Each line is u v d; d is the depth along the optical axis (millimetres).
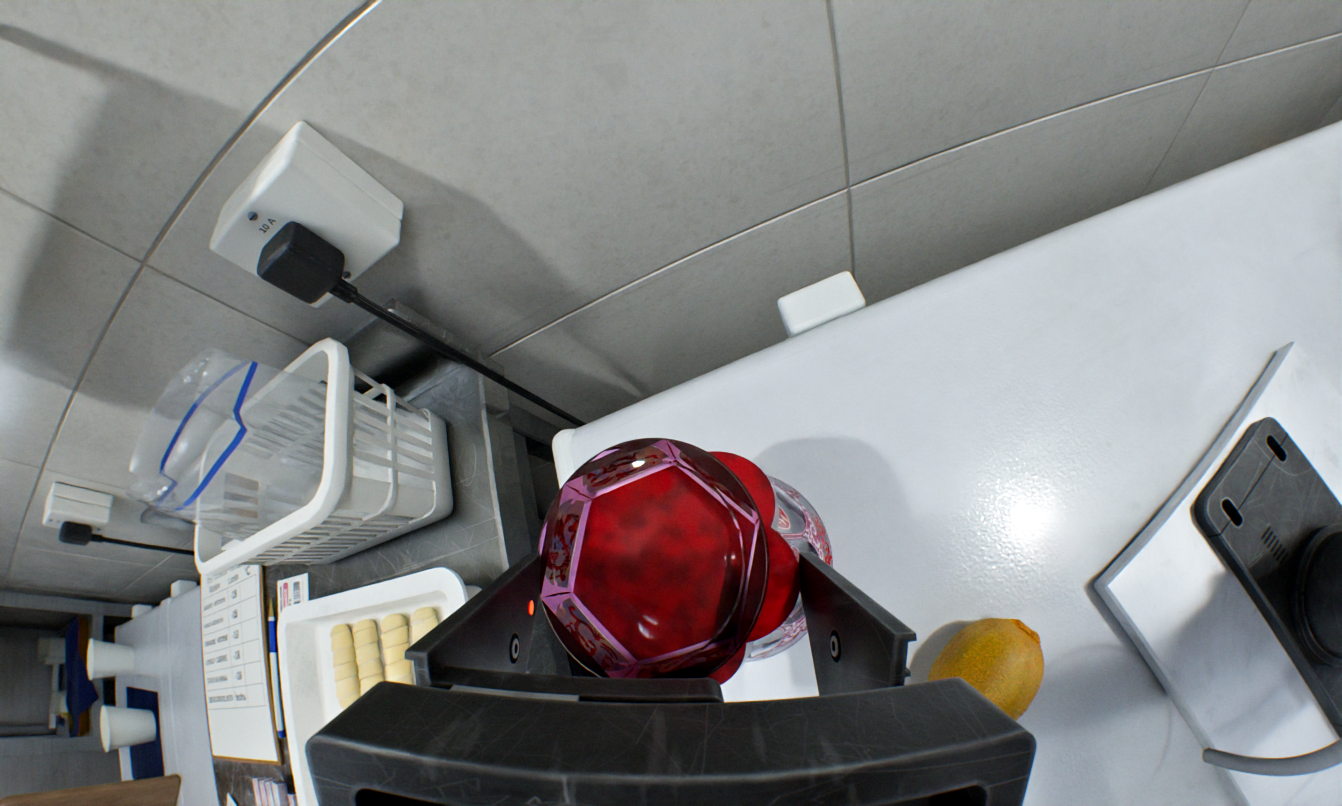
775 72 255
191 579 810
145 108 146
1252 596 136
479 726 57
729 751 53
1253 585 134
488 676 79
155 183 181
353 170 227
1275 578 129
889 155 336
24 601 581
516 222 315
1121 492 192
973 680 166
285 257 203
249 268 222
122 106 138
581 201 315
